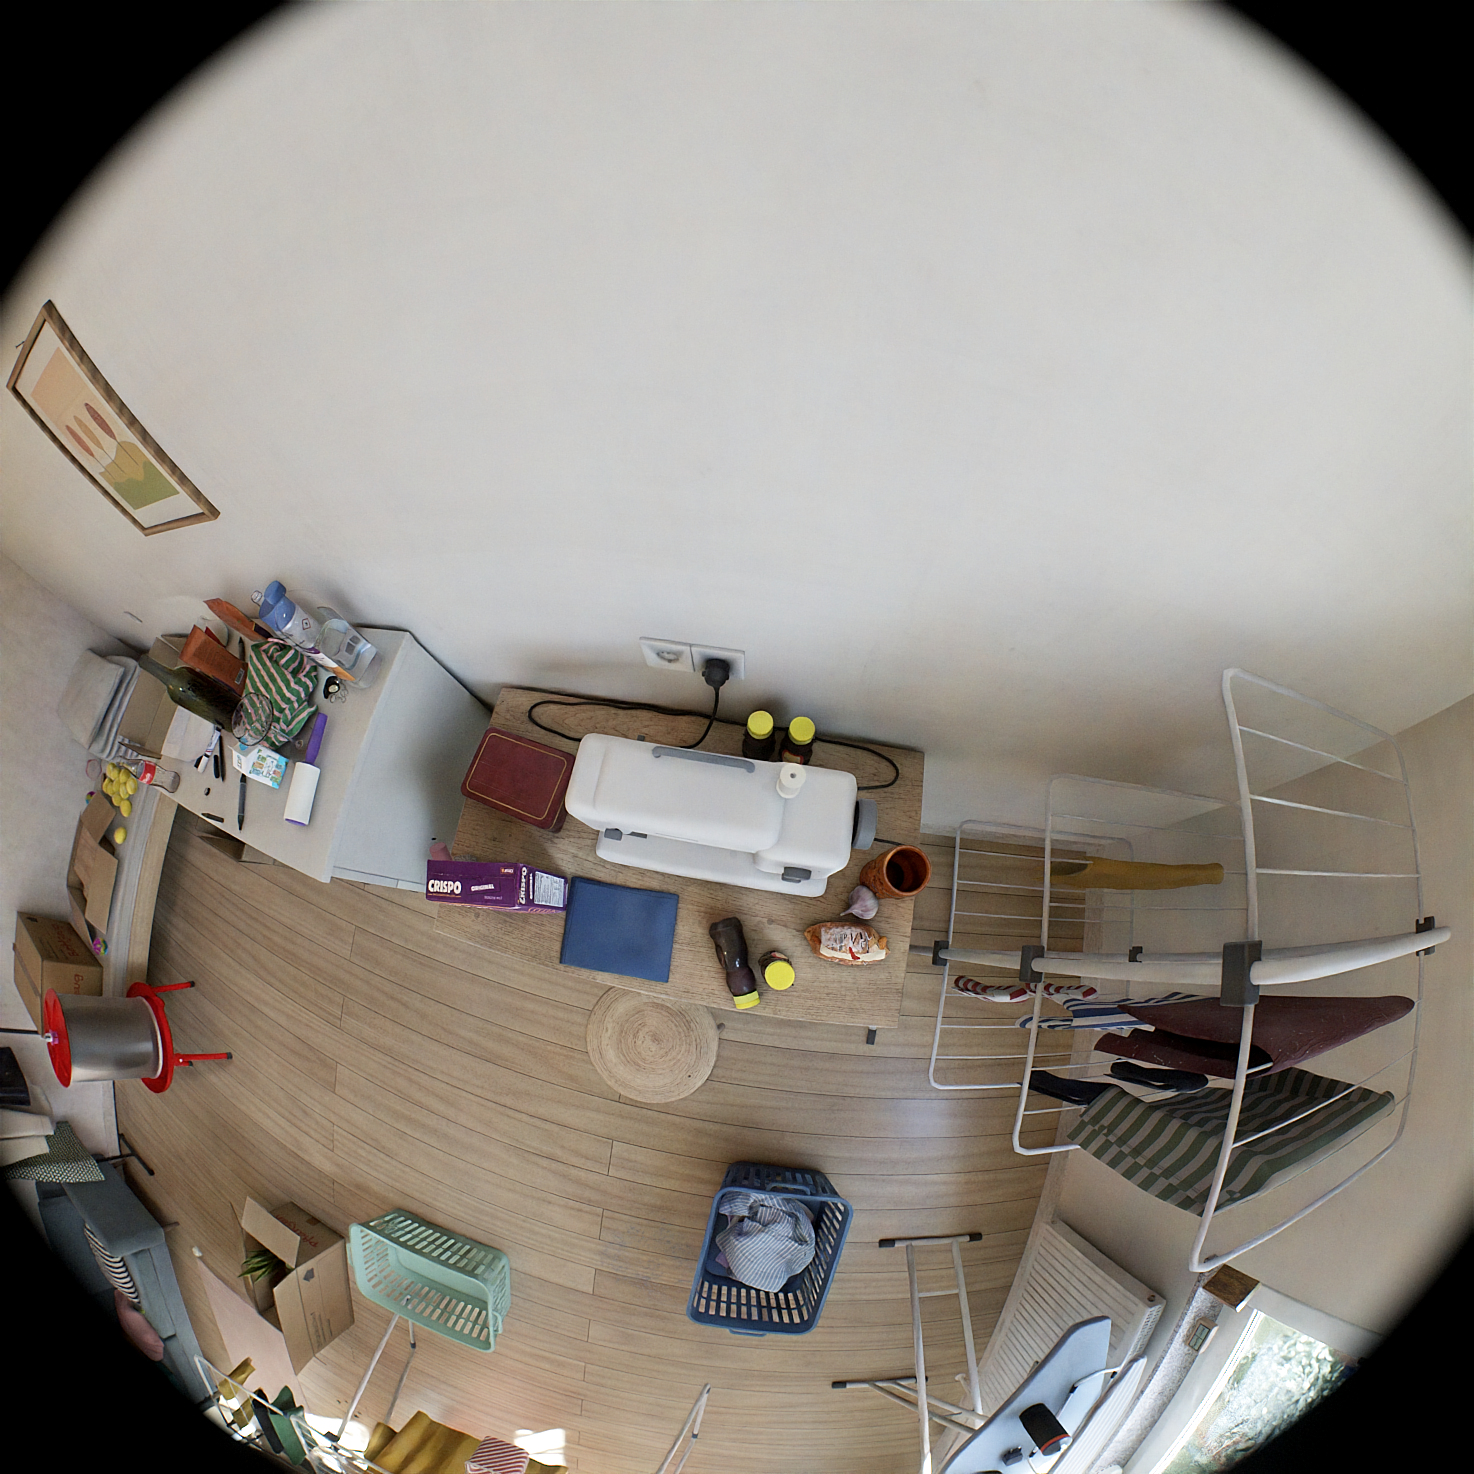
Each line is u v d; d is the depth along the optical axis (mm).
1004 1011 1405
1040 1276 819
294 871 1482
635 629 718
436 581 649
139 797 1138
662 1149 1234
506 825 869
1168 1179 299
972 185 157
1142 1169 345
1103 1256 698
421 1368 660
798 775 570
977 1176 1184
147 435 281
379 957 1400
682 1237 1107
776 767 630
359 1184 1040
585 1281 1004
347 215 157
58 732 898
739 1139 1256
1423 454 126
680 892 838
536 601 677
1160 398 243
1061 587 471
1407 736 430
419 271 222
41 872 732
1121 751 810
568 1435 598
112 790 1096
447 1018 1347
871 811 625
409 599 707
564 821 870
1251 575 353
